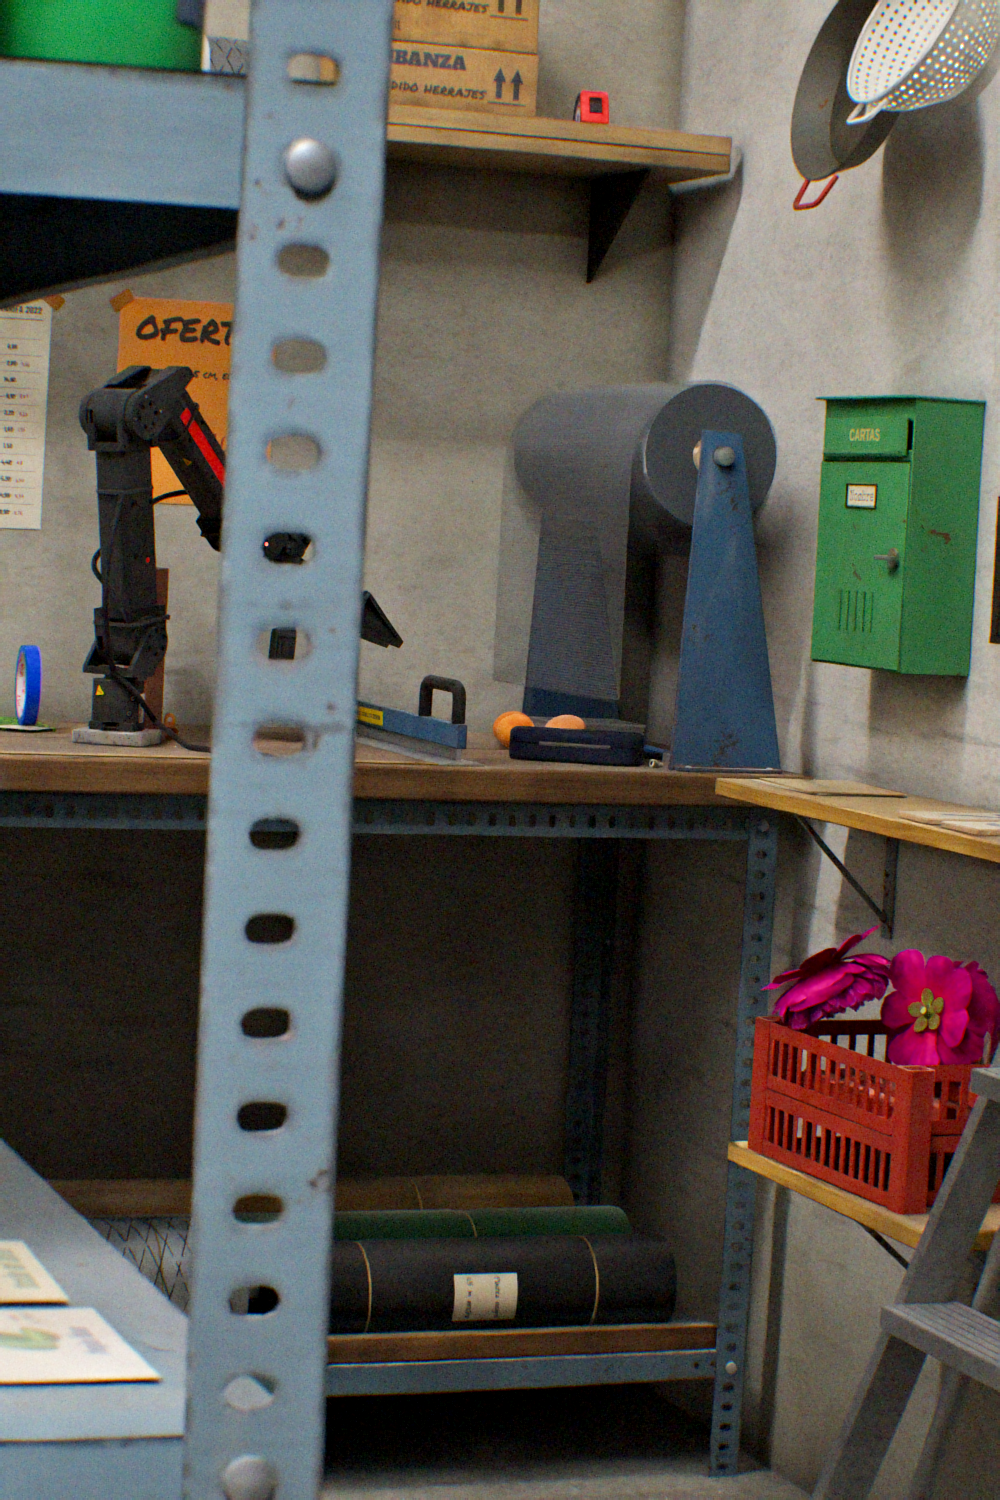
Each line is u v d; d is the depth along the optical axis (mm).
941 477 3655
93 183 856
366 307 882
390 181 4359
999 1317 3583
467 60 4176
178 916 4349
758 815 4012
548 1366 3984
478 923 4493
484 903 4494
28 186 851
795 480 4124
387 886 4444
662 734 4501
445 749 3923
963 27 3375
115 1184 4170
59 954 4298
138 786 3716
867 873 3914
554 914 4530
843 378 4002
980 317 3678
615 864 4503
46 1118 4311
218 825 881
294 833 4393
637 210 4482
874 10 3558
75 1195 4132
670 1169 4439
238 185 870
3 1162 1251
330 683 888
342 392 882
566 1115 4546
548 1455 4132
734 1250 4054
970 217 3703
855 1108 3327
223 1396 895
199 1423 893
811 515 4079
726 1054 4279
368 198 880
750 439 3997
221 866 882
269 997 890
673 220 4501
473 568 4446
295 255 4324
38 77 849
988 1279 3067
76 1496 886
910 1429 3769
